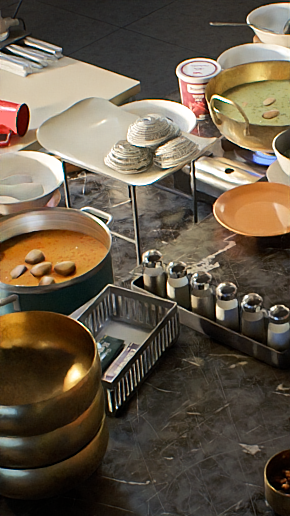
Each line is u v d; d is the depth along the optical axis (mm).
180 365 1743
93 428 1464
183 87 2786
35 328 1537
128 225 2451
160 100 2720
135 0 5403
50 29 5143
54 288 1936
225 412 1659
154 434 1623
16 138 2831
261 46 2970
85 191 2562
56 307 1962
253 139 2423
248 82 2638
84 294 1979
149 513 1505
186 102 2809
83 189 2569
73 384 1514
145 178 2198
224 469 1568
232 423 1641
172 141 2209
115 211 2496
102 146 2308
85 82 3074
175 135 2289
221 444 1607
